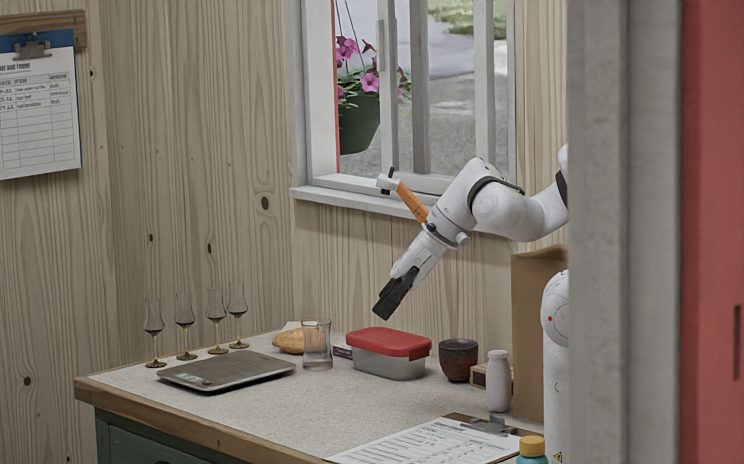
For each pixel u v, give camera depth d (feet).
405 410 9.979
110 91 13.390
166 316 13.312
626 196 4.175
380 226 11.283
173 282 13.166
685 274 4.116
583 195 4.291
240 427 9.763
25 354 13.297
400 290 9.389
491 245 10.546
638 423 4.276
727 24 4.030
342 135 12.828
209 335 12.924
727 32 4.034
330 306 11.801
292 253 12.019
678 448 4.221
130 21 13.036
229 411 10.064
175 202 12.976
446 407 10.011
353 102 12.704
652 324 4.192
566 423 8.715
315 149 11.818
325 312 11.851
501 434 9.411
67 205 13.368
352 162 37.588
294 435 9.592
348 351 11.056
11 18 12.760
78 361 13.627
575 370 4.407
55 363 13.488
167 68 12.777
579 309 4.362
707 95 4.015
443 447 9.262
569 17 4.232
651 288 4.176
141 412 10.333
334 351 11.159
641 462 4.290
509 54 10.170
